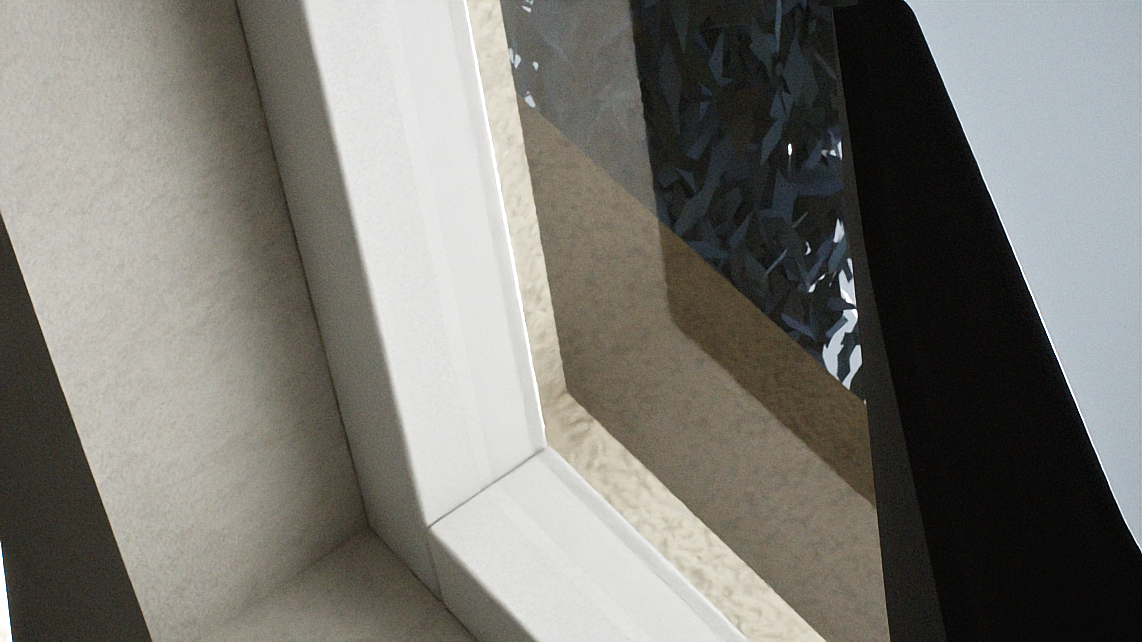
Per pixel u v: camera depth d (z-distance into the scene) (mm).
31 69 1051
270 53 1090
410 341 1174
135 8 1065
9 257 1106
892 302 119
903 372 117
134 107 1091
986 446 114
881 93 125
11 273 1117
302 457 1258
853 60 127
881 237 122
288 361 1220
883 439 126
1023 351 117
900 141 124
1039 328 118
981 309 118
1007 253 120
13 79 1049
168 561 1243
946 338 117
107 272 1130
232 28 1099
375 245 1131
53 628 1448
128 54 1075
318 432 1256
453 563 1237
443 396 1205
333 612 1286
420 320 1171
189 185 1131
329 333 1209
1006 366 116
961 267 120
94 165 1095
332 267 1161
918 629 122
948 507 113
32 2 1035
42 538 1346
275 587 1295
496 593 1222
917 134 124
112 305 1141
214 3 1087
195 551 1250
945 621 110
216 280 1168
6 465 1325
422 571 1279
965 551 112
